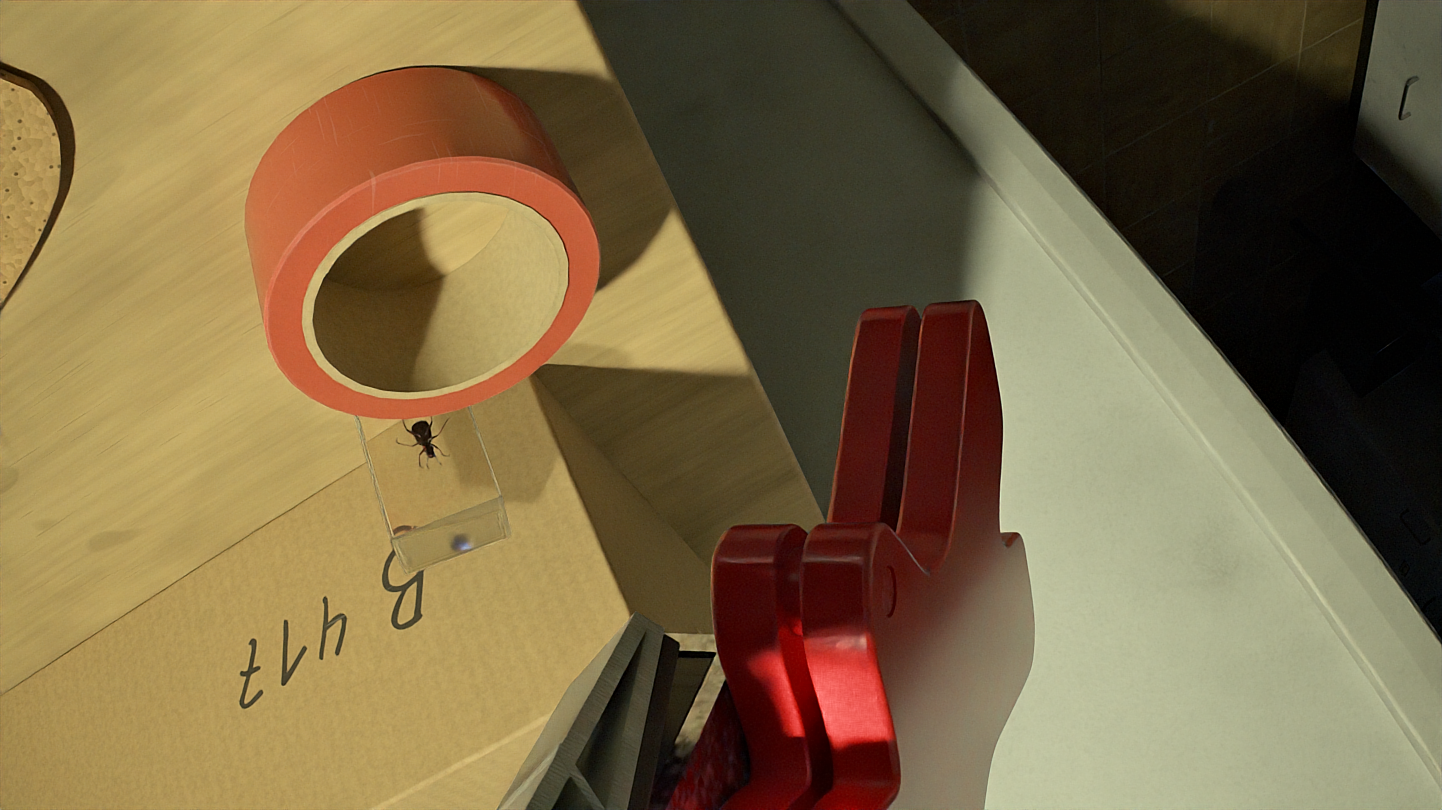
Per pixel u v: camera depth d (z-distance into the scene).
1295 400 3.038
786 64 1.024
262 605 0.438
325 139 0.317
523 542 0.413
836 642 0.099
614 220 0.417
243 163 0.334
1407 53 1.866
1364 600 0.647
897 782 0.103
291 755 0.401
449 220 0.385
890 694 0.101
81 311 0.344
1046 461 0.769
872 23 1.003
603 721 0.095
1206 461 0.737
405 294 0.397
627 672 0.097
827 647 0.099
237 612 0.440
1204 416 0.738
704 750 0.101
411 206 0.313
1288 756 0.628
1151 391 0.773
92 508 0.409
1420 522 2.631
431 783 0.380
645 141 0.398
